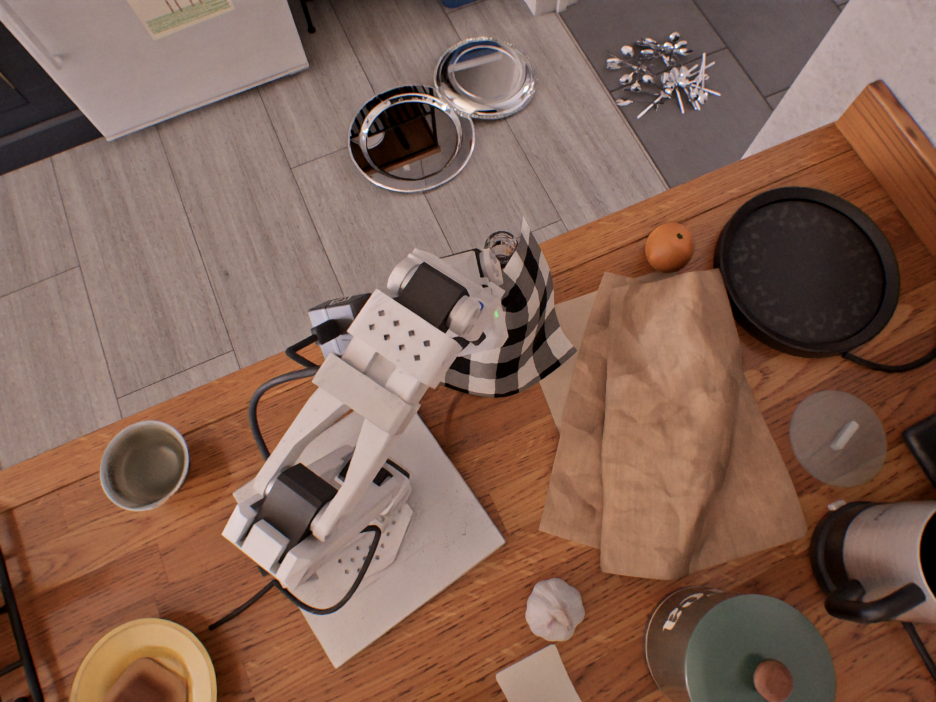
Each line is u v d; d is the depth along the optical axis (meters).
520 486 0.604
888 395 0.631
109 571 0.579
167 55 1.574
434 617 0.568
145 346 1.598
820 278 0.653
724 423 0.563
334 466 0.434
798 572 0.579
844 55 0.699
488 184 1.742
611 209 1.718
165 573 0.579
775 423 0.622
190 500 0.599
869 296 0.647
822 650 0.442
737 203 0.698
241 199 1.728
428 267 0.349
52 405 1.551
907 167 0.660
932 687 0.548
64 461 0.610
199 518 0.594
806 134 0.726
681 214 0.693
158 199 1.729
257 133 1.794
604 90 1.840
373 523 0.489
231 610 0.569
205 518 0.594
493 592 0.574
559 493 0.597
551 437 0.618
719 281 0.620
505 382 0.609
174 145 1.782
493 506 0.598
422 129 1.796
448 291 0.344
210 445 0.615
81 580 0.577
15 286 1.649
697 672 0.437
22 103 1.608
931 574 0.527
